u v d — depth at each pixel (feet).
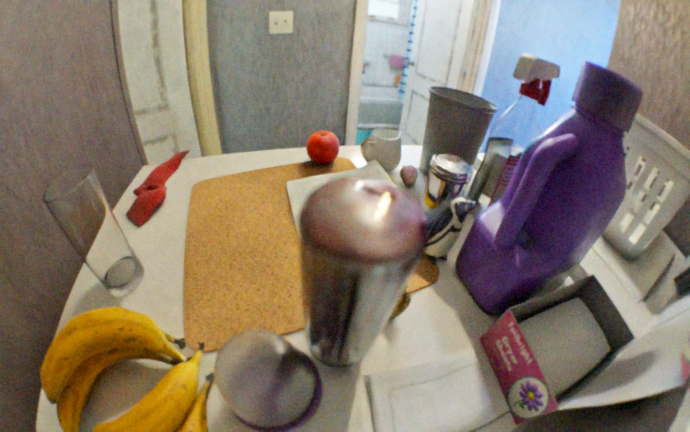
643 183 0.899
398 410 0.597
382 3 8.807
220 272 0.915
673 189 0.691
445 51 5.178
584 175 0.544
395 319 0.848
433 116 1.359
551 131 0.647
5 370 0.250
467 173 1.088
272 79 3.983
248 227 1.115
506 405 0.595
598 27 3.761
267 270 0.949
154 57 2.805
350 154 1.735
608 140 0.487
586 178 0.539
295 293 0.885
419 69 6.433
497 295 0.789
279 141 4.786
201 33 2.971
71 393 0.344
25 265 0.511
